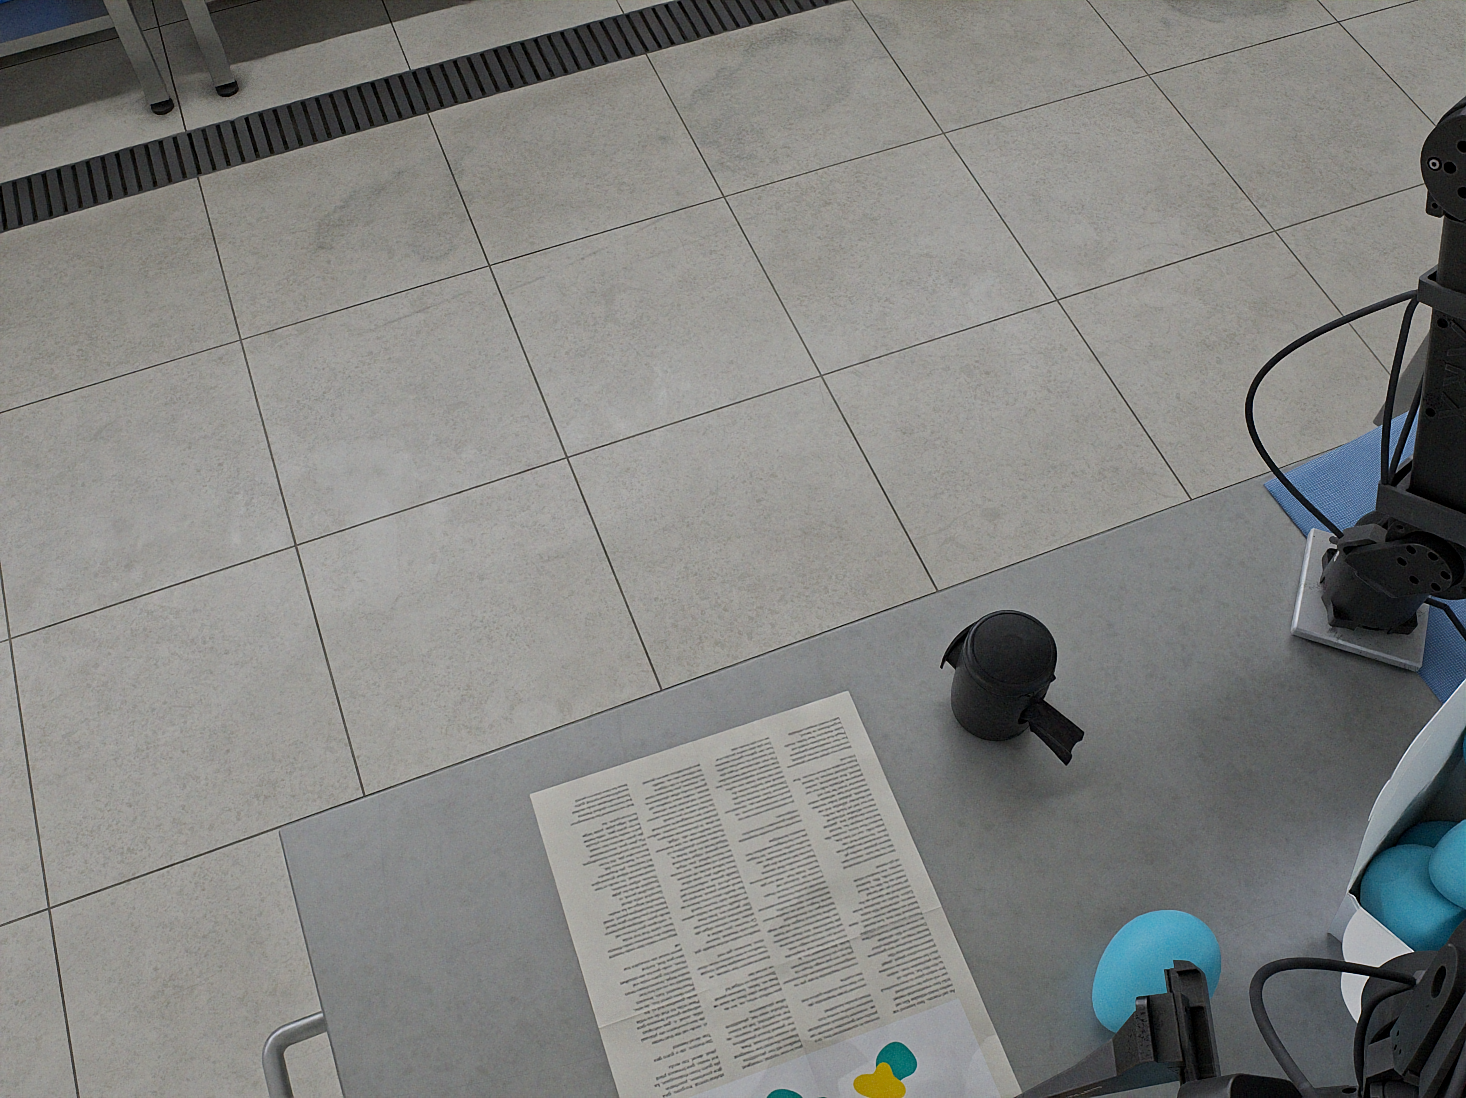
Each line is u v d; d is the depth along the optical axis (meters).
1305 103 2.418
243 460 2.047
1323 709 0.890
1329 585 0.904
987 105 2.419
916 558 1.951
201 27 2.325
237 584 1.939
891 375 2.116
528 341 2.156
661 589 1.929
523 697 1.847
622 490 2.013
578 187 2.325
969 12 2.546
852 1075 0.778
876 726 0.887
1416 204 2.292
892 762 0.875
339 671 1.868
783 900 0.829
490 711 1.837
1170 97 2.427
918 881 0.835
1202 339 2.147
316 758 1.804
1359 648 0.899
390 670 1.869
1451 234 0.677
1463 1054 0.461
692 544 1.966
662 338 2.157
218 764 1.801
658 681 1.857
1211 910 0.824
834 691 0.900
